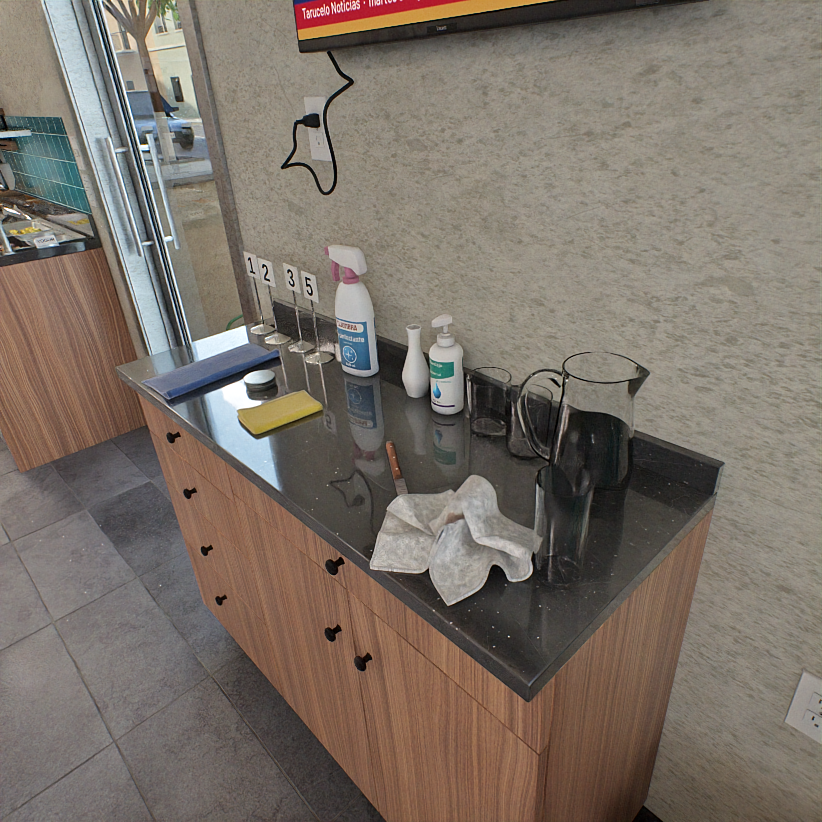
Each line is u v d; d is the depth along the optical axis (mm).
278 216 1475
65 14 2084
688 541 849
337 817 1355
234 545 1328
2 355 2488
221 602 1544
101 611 1933
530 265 969
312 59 1171
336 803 1379
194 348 1470
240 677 1685
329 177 1269
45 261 2483
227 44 1362
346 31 991
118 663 1753
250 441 1065
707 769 1101
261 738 1525
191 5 1391
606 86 777
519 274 992
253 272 1481
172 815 1380
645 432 926
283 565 1132
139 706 1627
